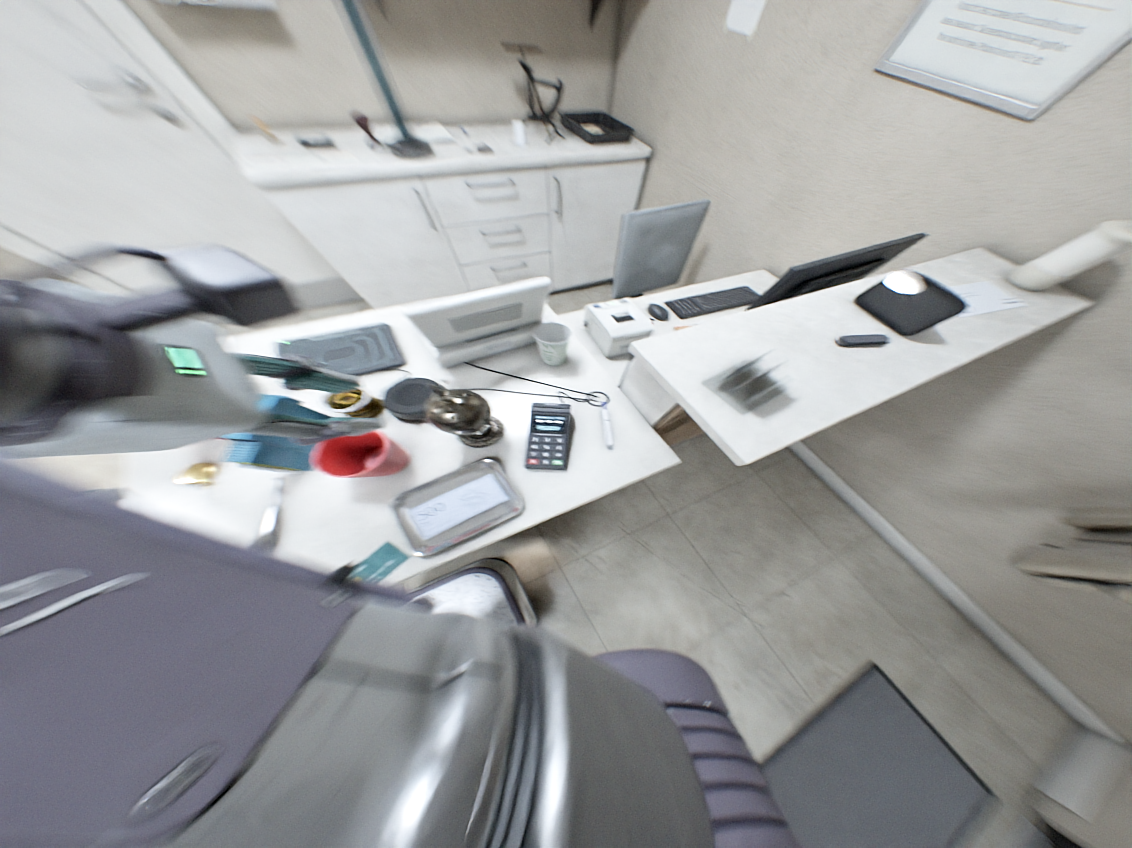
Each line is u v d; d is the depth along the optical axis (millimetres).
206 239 1304
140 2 799
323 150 1050
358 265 1326
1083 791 959
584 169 1322
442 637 71
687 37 1019
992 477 948
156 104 949
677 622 1151
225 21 869
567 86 1303
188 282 89
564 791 50
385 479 497
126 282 1334
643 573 1227
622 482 533
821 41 774
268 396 421
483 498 489
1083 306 626
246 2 855
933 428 1013
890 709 1072
